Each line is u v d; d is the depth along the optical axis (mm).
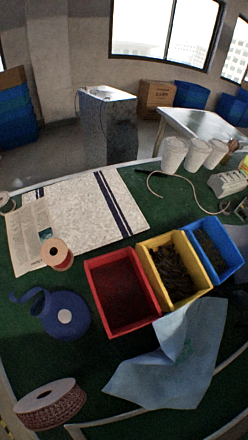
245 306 272
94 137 1101
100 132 984
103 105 782
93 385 202
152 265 289
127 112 881
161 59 1836
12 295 263
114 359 241
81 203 440
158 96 1998
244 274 353
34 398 124
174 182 521
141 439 113
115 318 283
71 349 245
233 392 170
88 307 291
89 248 370
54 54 1183
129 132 1033
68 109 1947
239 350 235
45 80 1438
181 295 311
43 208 422
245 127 3109
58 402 113
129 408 172
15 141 1736
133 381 193
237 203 498
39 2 494
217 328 257
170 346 202
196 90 1945
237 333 265
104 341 262
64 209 425
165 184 511
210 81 2296
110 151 1075
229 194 510
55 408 101
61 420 89
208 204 481
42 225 392
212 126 876
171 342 207
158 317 239
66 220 407
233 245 322
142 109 2250
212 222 381
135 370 206
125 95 827
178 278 344
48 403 105
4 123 1452
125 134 1027
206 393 183
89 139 1198
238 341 253
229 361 222
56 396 126
